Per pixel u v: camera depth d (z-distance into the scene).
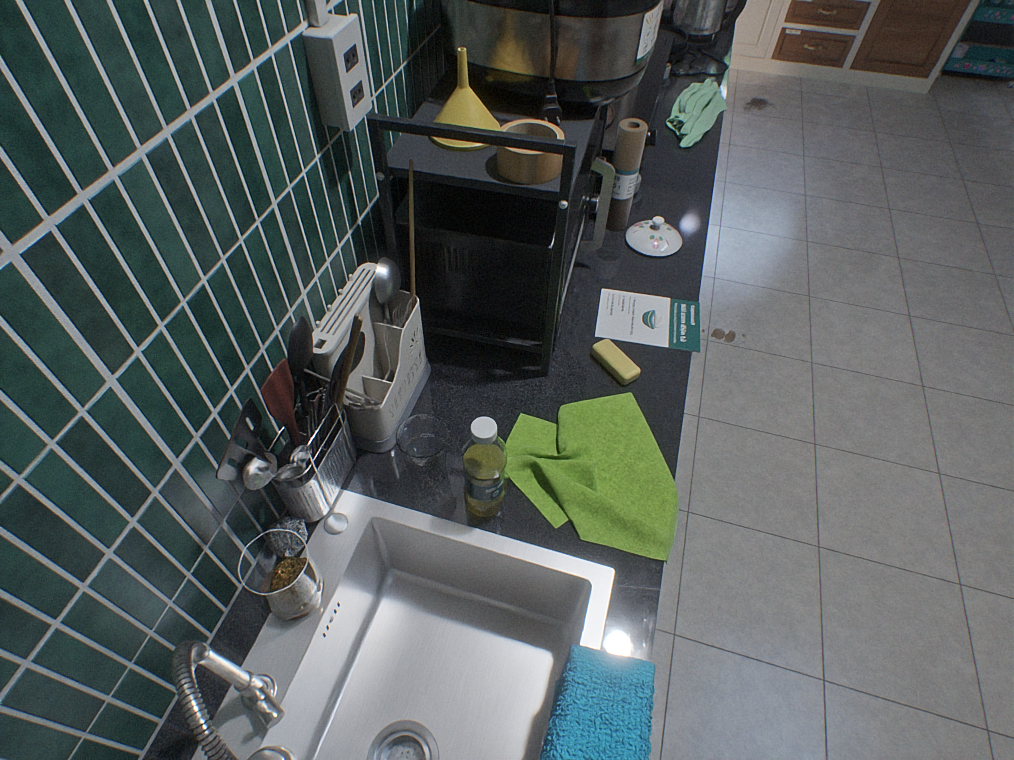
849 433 2.103
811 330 2.424
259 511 0.884
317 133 0.797
